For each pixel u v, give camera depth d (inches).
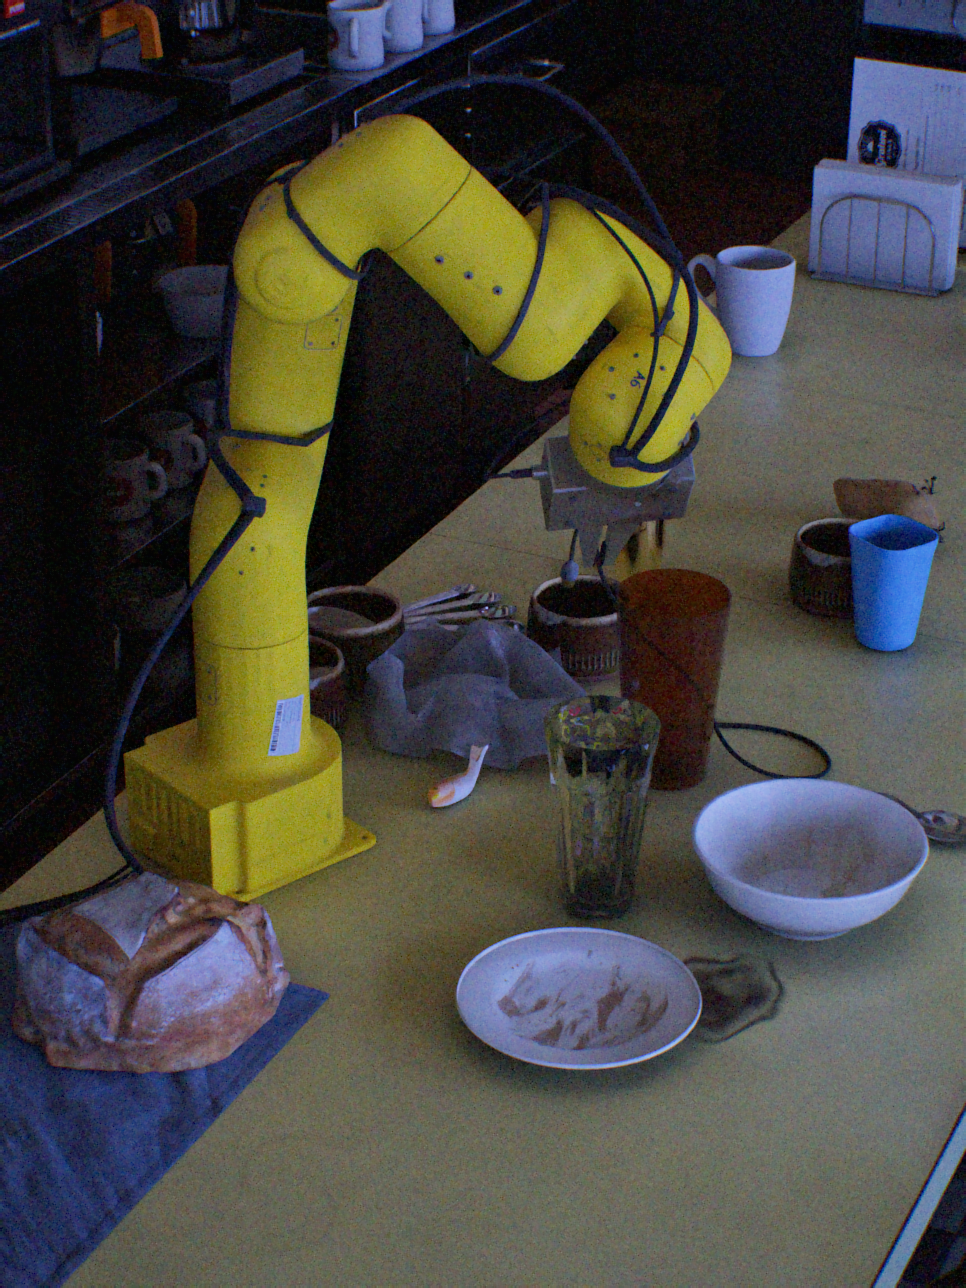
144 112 145.13
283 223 66.64
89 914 67.31
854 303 117.10
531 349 67.41
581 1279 59.04
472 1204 61.43
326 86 154.88
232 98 148.94
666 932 71.89
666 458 69.63
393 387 169.02
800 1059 66.65
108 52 154.39
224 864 72.74
